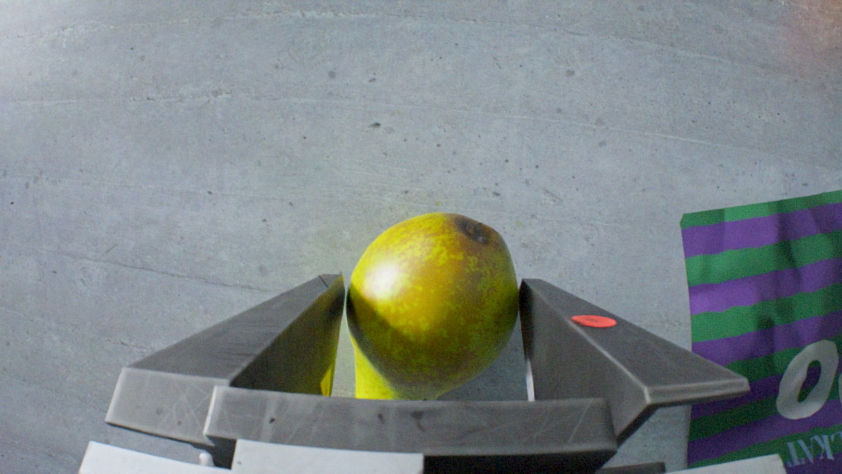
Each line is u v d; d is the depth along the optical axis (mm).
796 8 180
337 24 197
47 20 210
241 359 72
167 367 66
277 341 86
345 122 196
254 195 199
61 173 208
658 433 186
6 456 212
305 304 113
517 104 191
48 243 209
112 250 205
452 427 55
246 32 200
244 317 98
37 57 210
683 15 185
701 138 185
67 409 208
